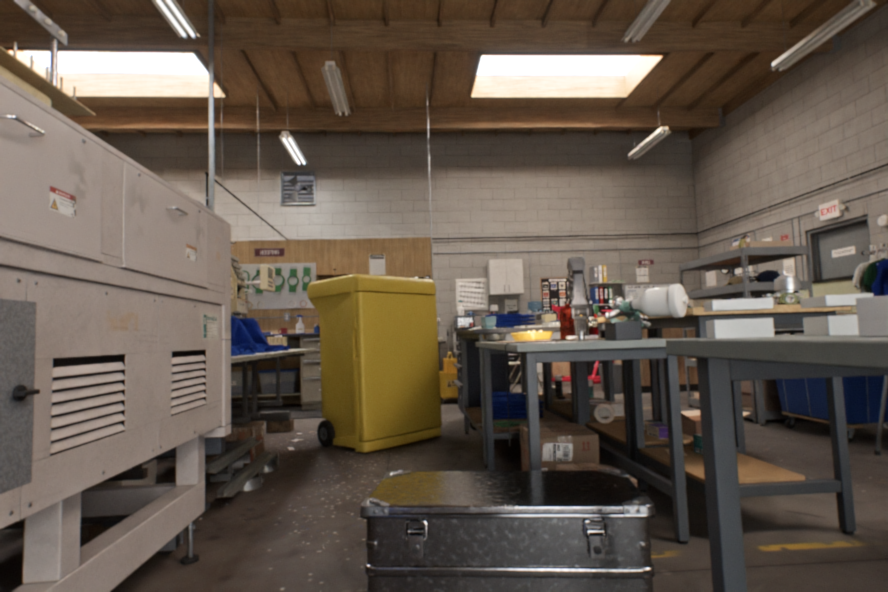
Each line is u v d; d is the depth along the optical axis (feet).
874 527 7.358
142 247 5.033
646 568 4.850
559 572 4.902
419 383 14.457
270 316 24.249
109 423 4.489
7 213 3.351
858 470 10.220
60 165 3.876
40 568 4.181
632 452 9.614
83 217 4.130
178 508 6.315
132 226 4.861
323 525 8.082
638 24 17.224
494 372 15.738
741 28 22.025
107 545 4.904
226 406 7.244
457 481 5.886
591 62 26.612
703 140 32.449
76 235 4.037
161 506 6.026
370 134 32.398
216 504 9.337
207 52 23.032
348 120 28.741
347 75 25.038
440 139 32.680
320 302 14.472
